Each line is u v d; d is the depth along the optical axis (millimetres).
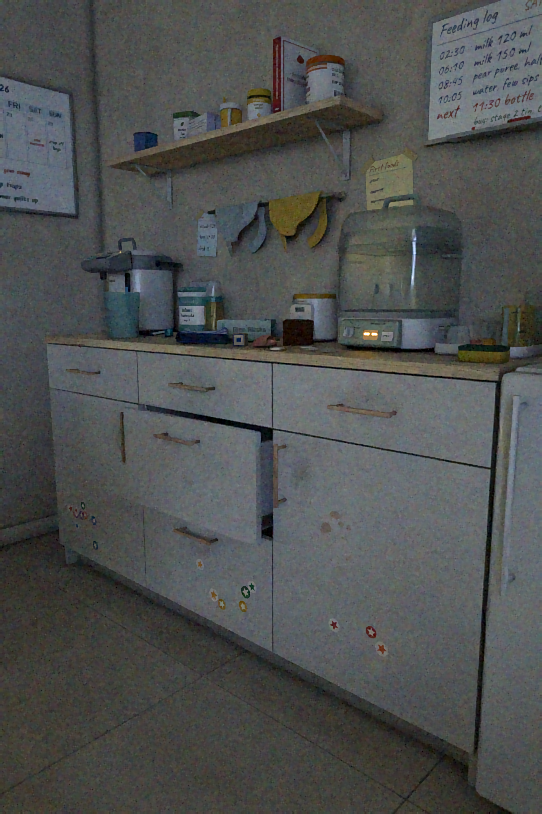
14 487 2489
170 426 1637
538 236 1444
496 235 1510
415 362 1176
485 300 1550
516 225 1475
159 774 1276
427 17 1556
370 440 1274
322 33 1771
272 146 1950
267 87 1932
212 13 2049
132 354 1805
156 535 1844
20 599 2029
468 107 1505
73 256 2560
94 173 2586
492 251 1522
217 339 1685
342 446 1325
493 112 1467
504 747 1114
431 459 1184
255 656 1699
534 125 1398
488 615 1103
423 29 1567
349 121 1681
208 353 1573
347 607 1375
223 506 1533
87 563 2284
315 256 1892
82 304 2616
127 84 2399
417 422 1194
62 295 2544
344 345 1509
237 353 1501
